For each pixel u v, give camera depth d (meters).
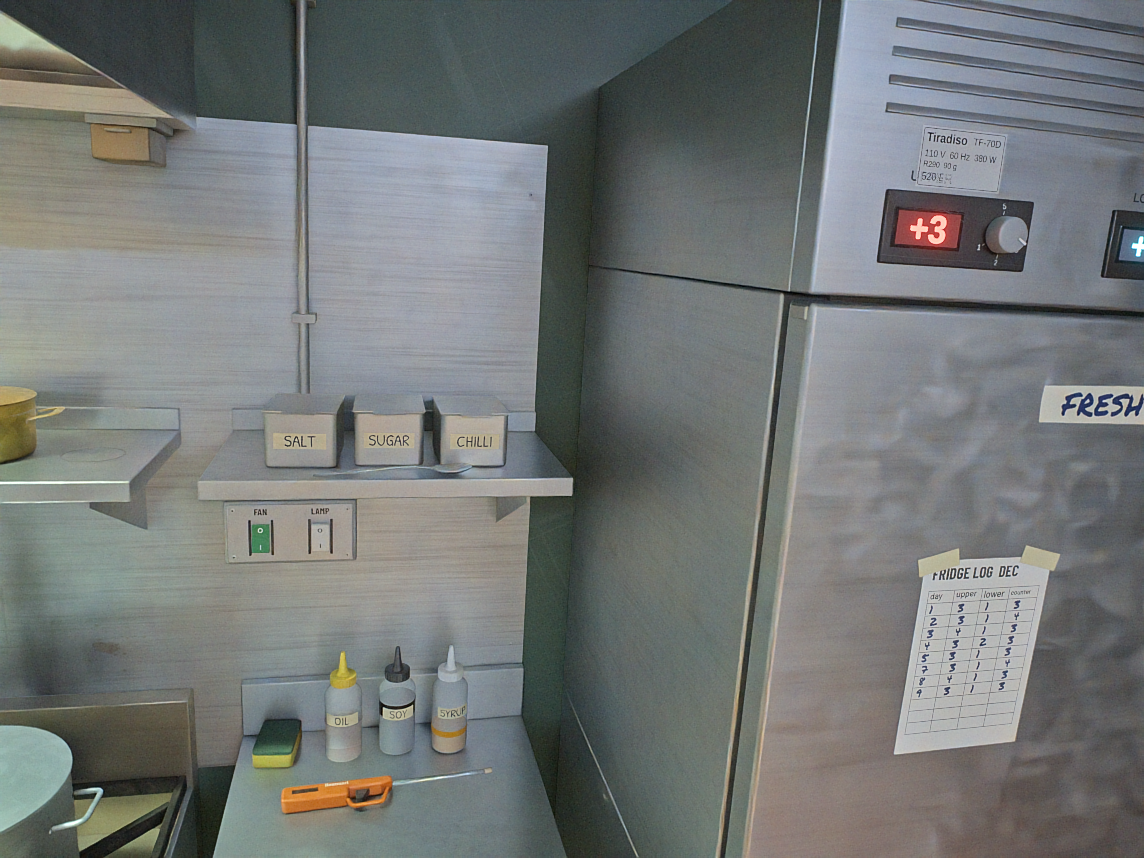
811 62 0.694
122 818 1.393
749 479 0.806
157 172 1.224
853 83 0.664
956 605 0.804
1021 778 0.879
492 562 1.487
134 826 1.270
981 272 0.730
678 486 0.991
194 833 1.413
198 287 1.273
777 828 0.817
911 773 0.841
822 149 0.677
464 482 1.131
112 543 1.330
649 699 1.088
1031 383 0.766
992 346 0.747
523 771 1.384
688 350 0.962
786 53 0.736
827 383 0.717
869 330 0.715
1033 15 0.683
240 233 1.270
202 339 1.292
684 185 0.975
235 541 1.078
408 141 1.295
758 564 0.803
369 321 1.343
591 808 1.367
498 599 1.506
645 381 1.111
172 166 1.227
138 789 1.372
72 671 1.361
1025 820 0.895
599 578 1.327
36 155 1.183
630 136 1.179
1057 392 0.775
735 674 0.833
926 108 0.682
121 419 1.281
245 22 1.207
